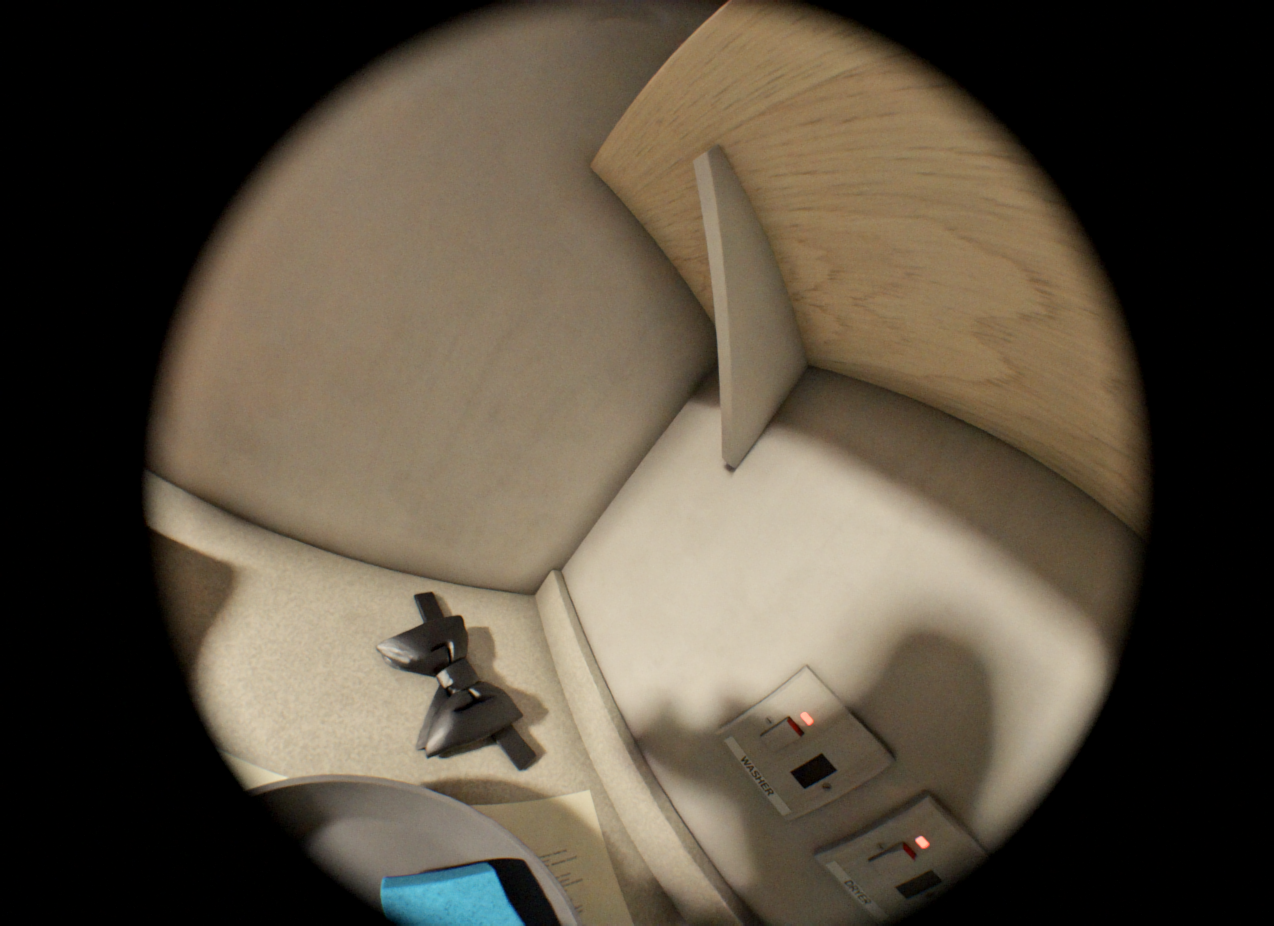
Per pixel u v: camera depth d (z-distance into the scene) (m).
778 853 0.055
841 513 0.142
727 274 0.109
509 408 0.190
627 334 0.208
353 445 0.125
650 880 0.064
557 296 0.161
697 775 0.119
